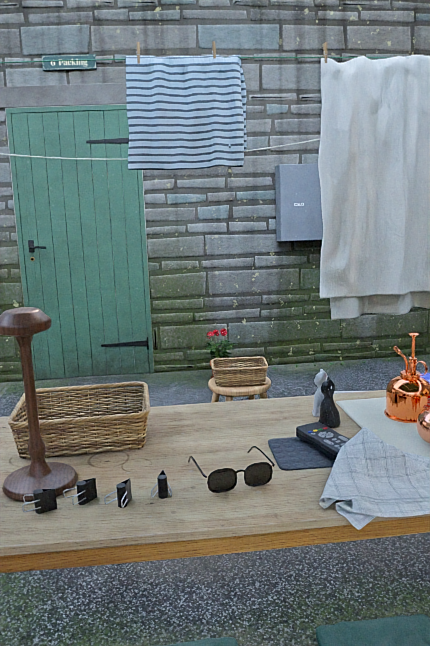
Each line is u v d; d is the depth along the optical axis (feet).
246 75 13.148
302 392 12.371
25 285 13.553
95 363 14.122
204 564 6.374
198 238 13.786
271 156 13.586
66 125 12.940
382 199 6.852
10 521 2.972
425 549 6.457
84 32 12.569
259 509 3.016
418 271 7.215
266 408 4.582
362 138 6.673
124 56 12.768
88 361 14.093
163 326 14.145
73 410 4.407
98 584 6.073
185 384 13.293
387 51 13.394
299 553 6.510
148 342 14.148
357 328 14.678
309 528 2.905
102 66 12.789
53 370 14.043
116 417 3.714
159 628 5.374
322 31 13.129
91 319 13.894
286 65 13.204
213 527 2.857
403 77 6.545
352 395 4.814
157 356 14.258
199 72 6.361
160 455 3.754
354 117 6.607
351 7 13.103
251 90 13.235
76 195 13.275
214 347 13.279
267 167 13.624
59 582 6.122
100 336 14.001
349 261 6.928
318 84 13.364
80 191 13.267
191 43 12.881
